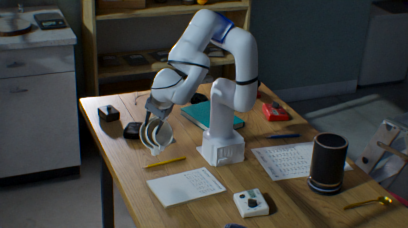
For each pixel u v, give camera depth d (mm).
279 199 1844
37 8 3509
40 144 3314
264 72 4425
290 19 4307
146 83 3940
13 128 3210
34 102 3191
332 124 4339
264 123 2297
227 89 1904
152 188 1847
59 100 3242
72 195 3375
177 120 2281
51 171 3492
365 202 1824
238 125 2244
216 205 1798
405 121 2751
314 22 4401
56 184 3465
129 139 2130
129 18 3805
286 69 4492
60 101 3247
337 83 4751
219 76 4265
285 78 4526
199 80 1762
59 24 3209
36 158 3342
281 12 4251
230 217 1748
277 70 4463
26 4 3518
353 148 4035
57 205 3283
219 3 3732
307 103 4638
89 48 3563
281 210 1793
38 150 3325
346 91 4826
